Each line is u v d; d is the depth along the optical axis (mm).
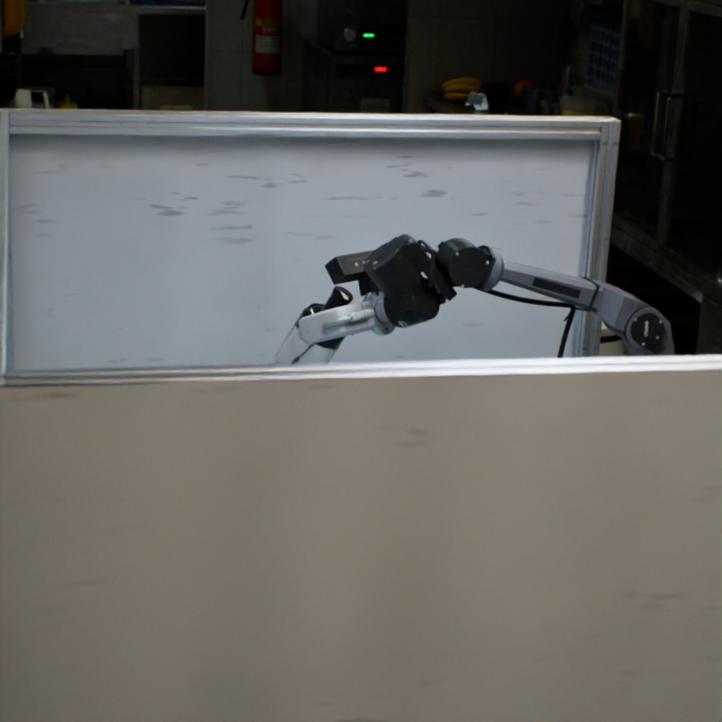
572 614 1274
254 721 1238
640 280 5292
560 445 1222
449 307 2488
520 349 2530
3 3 8231
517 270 2069
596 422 1224
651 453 1239
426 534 1218
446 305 2486
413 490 1206
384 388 1177
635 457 1238
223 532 1186
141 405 1137
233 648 1217
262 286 2408
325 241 2409
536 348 2538
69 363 2383
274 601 1208
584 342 2510
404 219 2427
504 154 2425
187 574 1190
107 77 10608
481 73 6717
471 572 1233
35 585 1160
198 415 1152
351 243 2416
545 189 2456
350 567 1217
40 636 1173
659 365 1233
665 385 1223
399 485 1203
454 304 2487
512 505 1225
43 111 2242
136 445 1146
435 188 2424
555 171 2452
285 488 1181
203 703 1228
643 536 1261
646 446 1237
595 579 1268
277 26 8262
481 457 1205
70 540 1155
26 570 1155
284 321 2431
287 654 1224
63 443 1131
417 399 1183
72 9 9741
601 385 1215
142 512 1163
